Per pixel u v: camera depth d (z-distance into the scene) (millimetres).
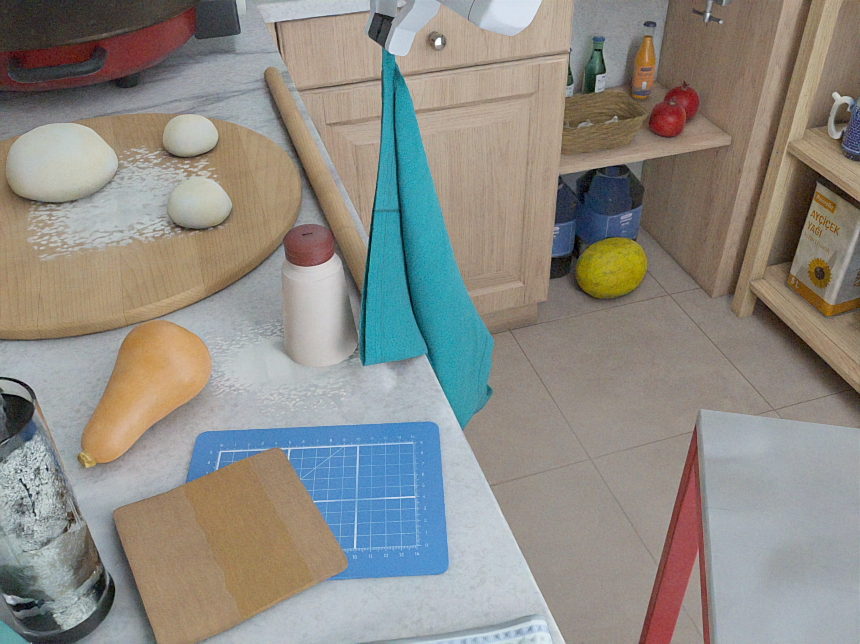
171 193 813
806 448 644
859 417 1873
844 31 1829
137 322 726
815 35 1697
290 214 839
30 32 999
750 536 581
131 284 748
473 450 1811
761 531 584
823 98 1925
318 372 676
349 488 579
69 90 1124
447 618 503
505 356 2051
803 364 2013
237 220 830
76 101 1096
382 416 637
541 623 485
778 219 1980
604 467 1769
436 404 646
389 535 547
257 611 503
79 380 673
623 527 1648
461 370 728
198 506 562
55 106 1085
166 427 631
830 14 1674
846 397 1923
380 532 549
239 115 1056
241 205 853
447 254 679
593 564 1582
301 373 675
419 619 503
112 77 1086
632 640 1460
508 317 2111
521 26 495
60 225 827
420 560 532
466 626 499
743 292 2111
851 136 1743
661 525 1650
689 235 2259
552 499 1704
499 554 538
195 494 571
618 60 2189
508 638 482
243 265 774
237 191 875
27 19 1010
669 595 799
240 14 1224
